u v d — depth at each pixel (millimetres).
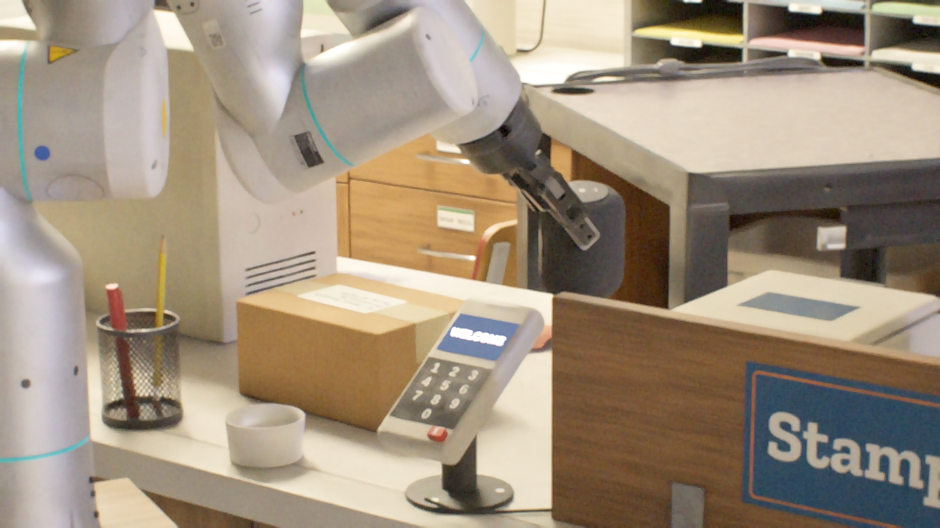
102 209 2660
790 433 1855
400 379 2266
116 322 2261
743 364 1870
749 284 2198
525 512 2034
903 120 3108
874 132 3026
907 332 2095
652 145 2946
